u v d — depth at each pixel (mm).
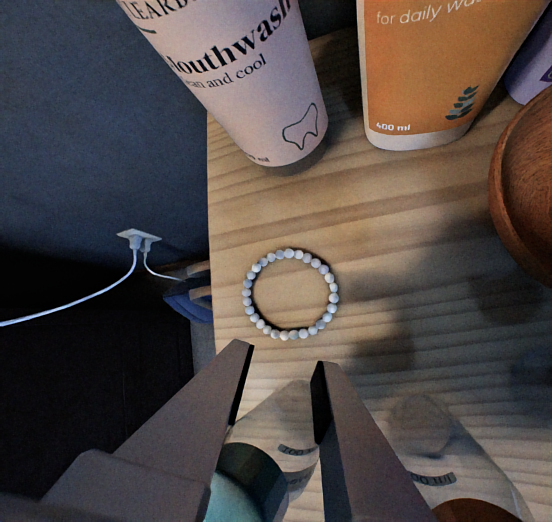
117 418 680
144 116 311
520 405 132
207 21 81
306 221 192
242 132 146
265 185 208
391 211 174
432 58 102
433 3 83
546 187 138
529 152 133
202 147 392
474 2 82
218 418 64
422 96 124
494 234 151
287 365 179
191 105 306
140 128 330
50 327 564
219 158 228
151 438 53
